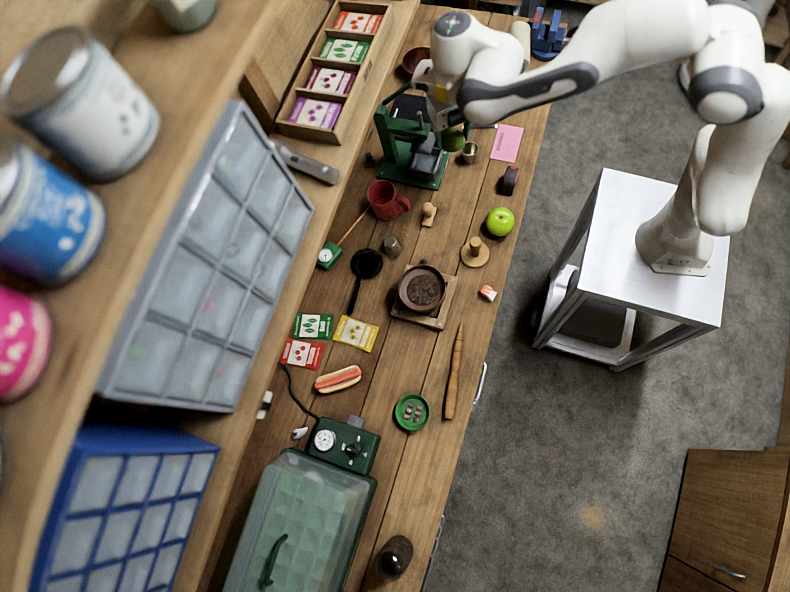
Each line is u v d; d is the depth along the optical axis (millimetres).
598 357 1840
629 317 1861
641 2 593
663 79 2368
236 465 728
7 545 348
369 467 1069
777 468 1163
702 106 607
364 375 1183
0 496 364
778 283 1947
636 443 1839
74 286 421
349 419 1150
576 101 2395
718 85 571
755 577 1082
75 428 392
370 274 1259
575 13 2594
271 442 1162
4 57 425
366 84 922
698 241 1069
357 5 957
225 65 483
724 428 1800
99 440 503
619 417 1882
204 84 479
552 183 2262
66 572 453
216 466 725
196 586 680
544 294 2093
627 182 1255
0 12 397
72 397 385
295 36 979
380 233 1305
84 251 410
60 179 382
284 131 898
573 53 662
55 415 381
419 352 1182
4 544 349
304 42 1021
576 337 1852
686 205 966
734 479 1368
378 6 943
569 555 1744
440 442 1105
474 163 1334
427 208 1227
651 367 1925
